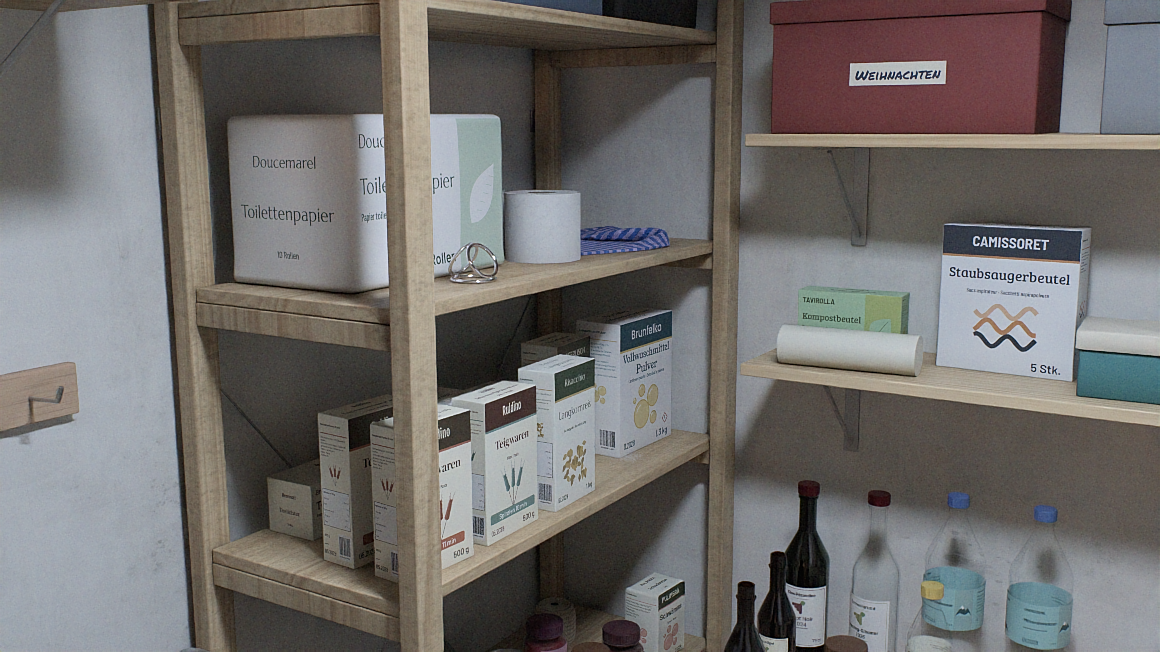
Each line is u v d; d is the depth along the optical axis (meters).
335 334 1.285
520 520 1.528
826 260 1.850
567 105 2.070
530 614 2.207
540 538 1.523
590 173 2.066
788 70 1.616
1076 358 1.585
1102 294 1.635
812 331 1.671
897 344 1.606
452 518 1.396
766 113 1.868
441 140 1.449
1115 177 1.603
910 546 1.845
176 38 1.350
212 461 1.452
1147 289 1.603
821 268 1.857
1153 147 1.368
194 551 1.465
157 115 1.388
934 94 1.517
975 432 1.762
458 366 1.943
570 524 1.586
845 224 1.824
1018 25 1.450
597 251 1.725
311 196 1.343
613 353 1.821
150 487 1.430
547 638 1.856
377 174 1.352
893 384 1.584
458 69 1.872
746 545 2.007
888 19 1.533
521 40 1.750
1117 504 1.666
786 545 1.965
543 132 2.037
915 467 1.821
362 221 1.334
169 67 1.353
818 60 1.592
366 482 1.397
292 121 1.347
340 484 1.386
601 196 2.060
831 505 1.909
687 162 1.958
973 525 1.785
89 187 1.320
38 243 1.273
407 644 1.283
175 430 1.454
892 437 1.835
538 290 1.466
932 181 1.740
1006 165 1.679
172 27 1.344
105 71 1.325
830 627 1.943
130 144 1.361
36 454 1.294
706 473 2.029
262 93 1.526
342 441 1.374
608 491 1.682
